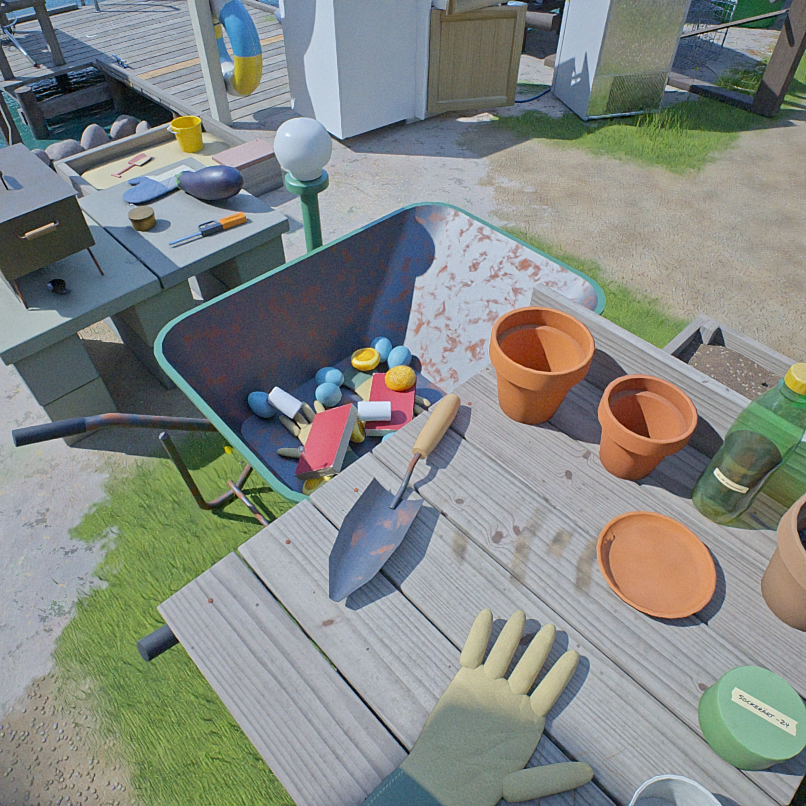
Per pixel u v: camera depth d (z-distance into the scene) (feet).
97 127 12.958
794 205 9.030
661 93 10.908
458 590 2.137
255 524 5.309
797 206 9.011
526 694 1.898
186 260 5.598
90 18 15.784
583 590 2.134
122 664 4.485
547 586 2.145
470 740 1.747
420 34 9.568
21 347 4.863
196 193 6.183
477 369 4.912
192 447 5.890
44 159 12.390
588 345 2.460
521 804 1.693
